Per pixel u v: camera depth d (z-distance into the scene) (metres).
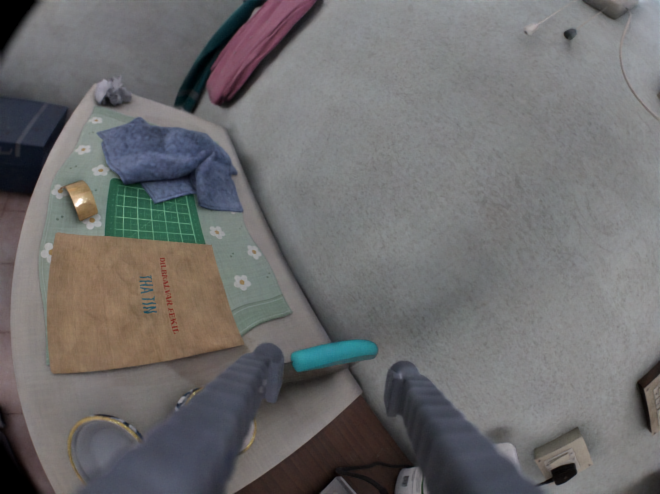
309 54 0.546
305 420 0.284
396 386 0.174
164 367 0.195
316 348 0.235
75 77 0.425
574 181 0.262
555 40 0.241
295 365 0.220
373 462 0.304
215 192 0.446
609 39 0.166
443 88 0.366
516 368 0.296
